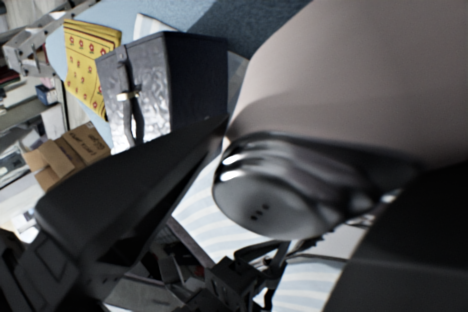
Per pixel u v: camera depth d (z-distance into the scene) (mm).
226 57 128
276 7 93
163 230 1609
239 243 259
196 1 118
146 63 107
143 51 103
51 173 1530
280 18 94
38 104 2447
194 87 119
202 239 343
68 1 995
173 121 122
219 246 308
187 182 55
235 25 109
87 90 374
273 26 96
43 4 1292
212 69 123
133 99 139
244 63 121
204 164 58
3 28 2277
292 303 195
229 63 133
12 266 51
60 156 1224
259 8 97
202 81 122
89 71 339
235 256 152
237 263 145
